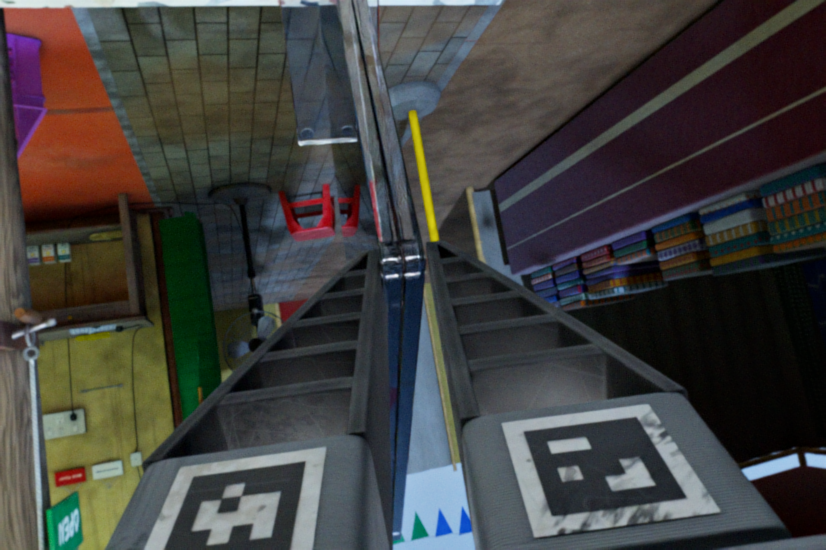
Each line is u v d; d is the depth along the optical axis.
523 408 0.092
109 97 2.557
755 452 5.292
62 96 2.484
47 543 0.953
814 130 2.257
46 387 3.849
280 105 2.911
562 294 4.330
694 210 3.066
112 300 4.040
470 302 0.113
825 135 2.220
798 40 2.272
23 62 2.031
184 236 3.731
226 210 4.477
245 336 10.188
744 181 2.590
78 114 2.660
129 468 3.903
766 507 0.059
